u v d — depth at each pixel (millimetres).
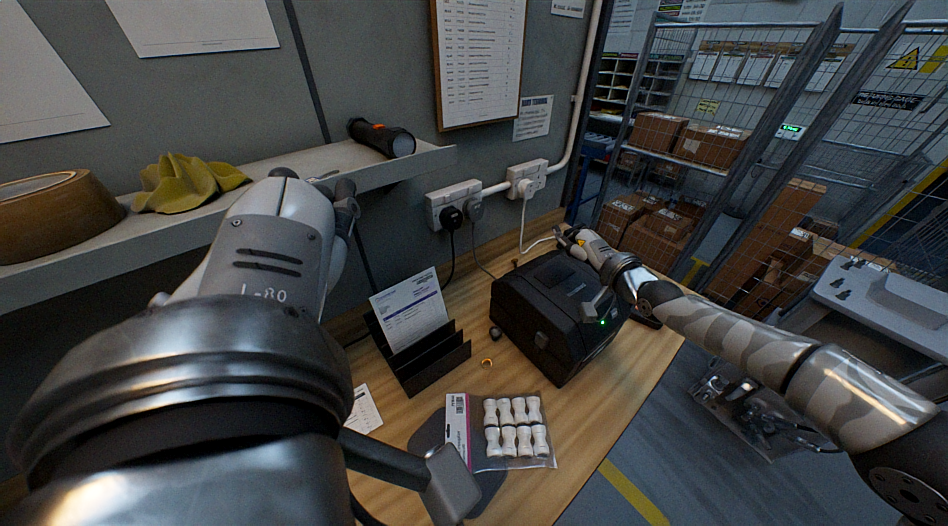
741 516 950
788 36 2147
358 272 582
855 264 906
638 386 547
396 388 562
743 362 208
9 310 160
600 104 3805
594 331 498
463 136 567
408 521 387
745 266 1369
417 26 397
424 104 476
